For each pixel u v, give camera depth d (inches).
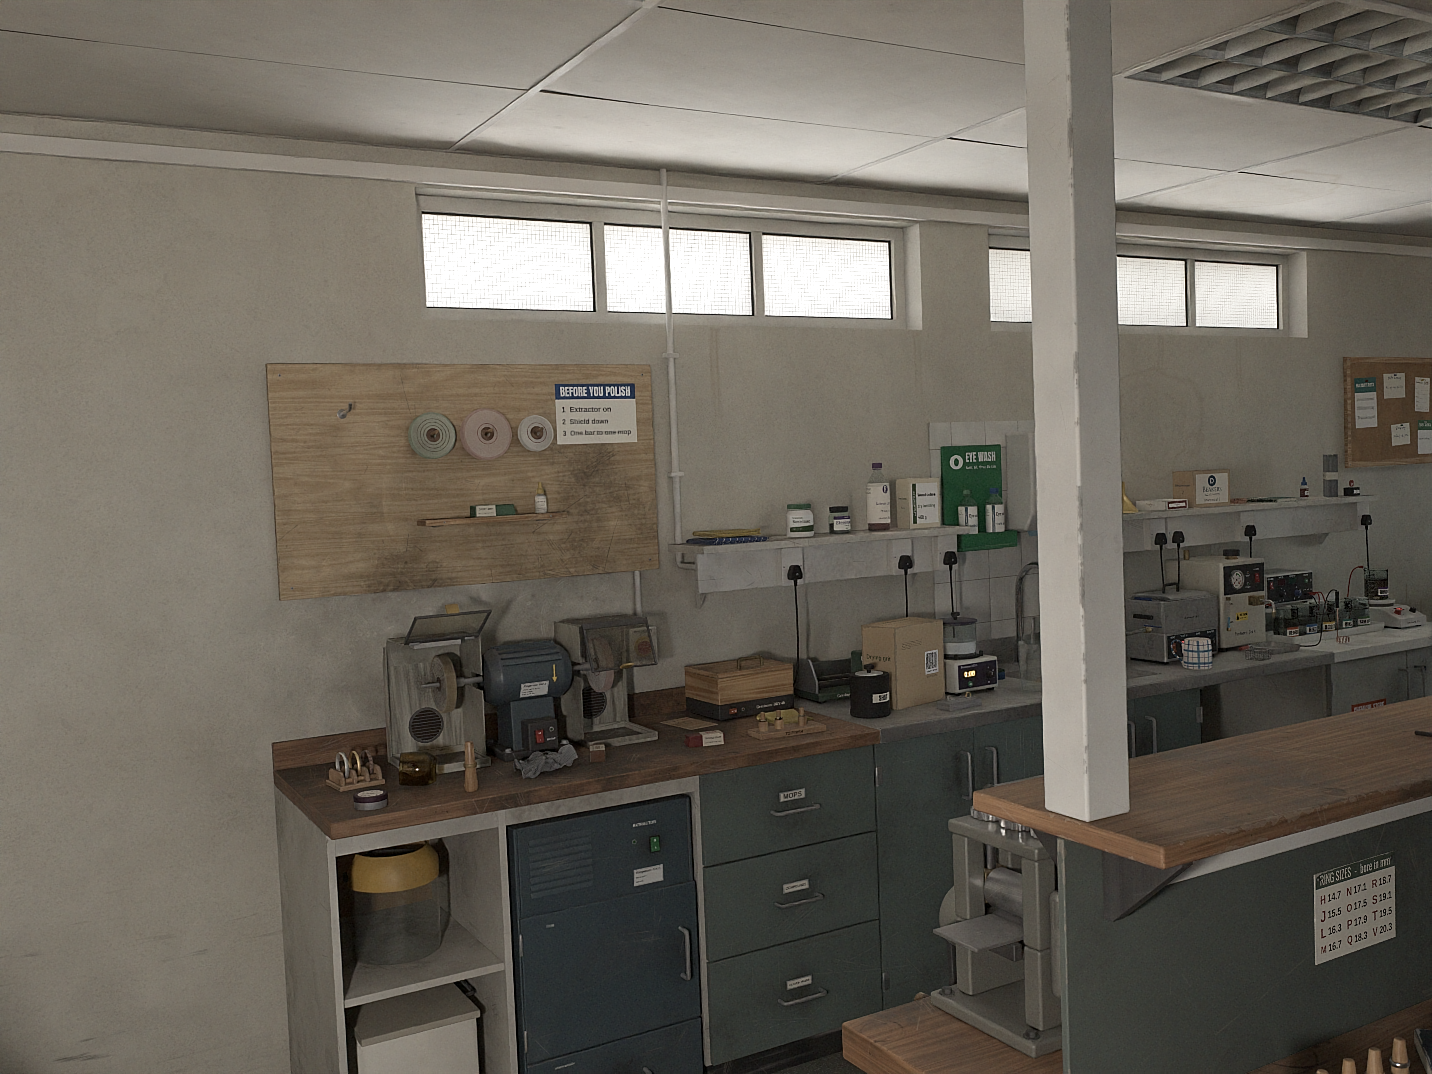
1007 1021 72.64
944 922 78.26
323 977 114.85
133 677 123.32
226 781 127.77
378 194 133.66
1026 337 178.47
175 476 124.69
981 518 174.07
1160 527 181.27
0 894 118.25
